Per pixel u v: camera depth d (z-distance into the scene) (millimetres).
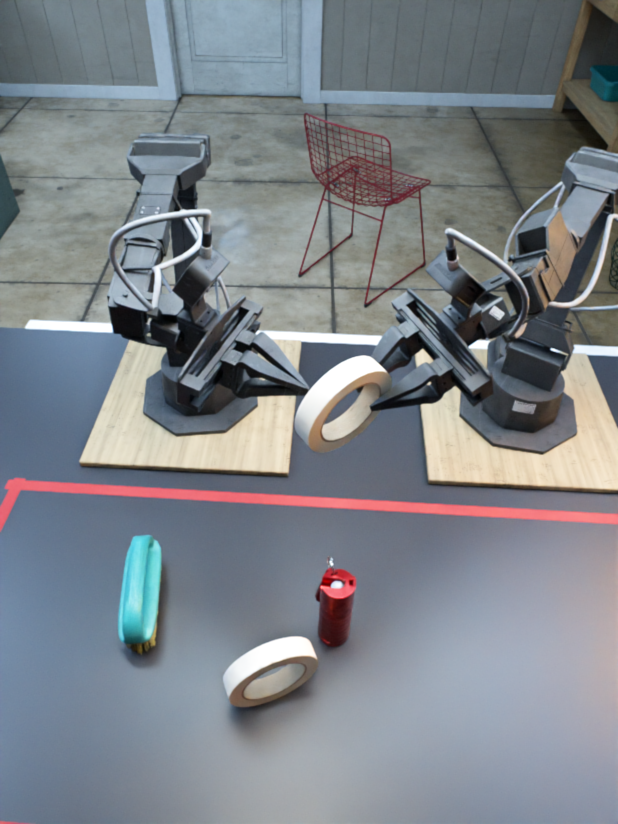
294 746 720
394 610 843
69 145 4014
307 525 938
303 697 760
